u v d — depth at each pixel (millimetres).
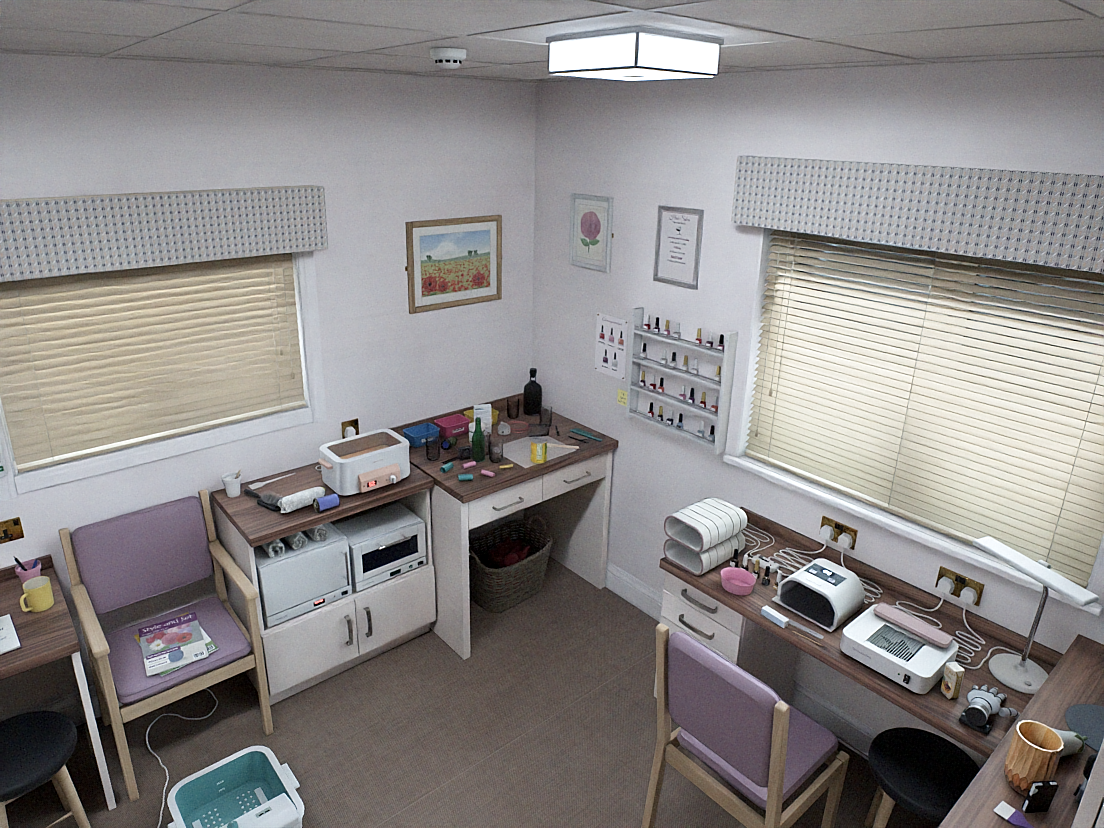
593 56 1720
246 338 3035
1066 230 1948
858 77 2394
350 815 2593
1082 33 1520
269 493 3025
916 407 2508
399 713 3058
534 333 4016
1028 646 2184
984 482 2371
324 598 3058
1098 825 812
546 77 3267
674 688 2253
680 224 3087
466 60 2505
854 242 2575
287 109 2876
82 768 2756
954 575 2463
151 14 1512
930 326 2417
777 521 3005
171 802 2439
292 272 3082
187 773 2747
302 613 3008
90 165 2498
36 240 2343
